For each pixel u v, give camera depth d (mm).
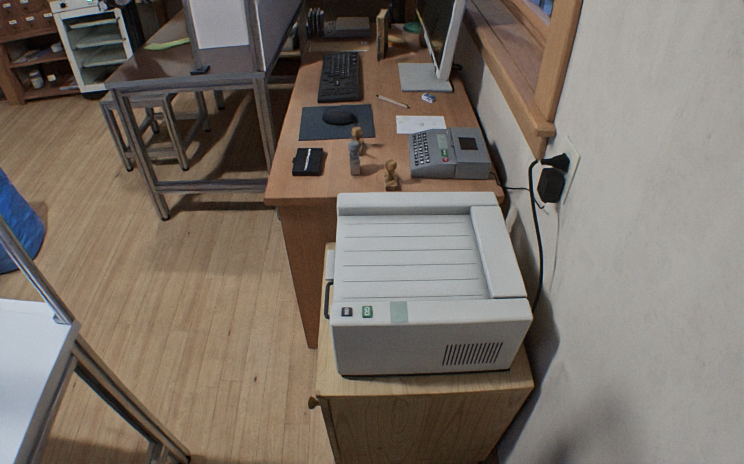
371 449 1133
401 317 770
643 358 536
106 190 2284
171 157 2503
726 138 384
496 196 1113
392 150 1248
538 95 870
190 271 1876
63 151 2587
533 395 948
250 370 1544
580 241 740
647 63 514
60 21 2602
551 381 850
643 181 544
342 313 772
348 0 3162
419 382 895
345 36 1884
